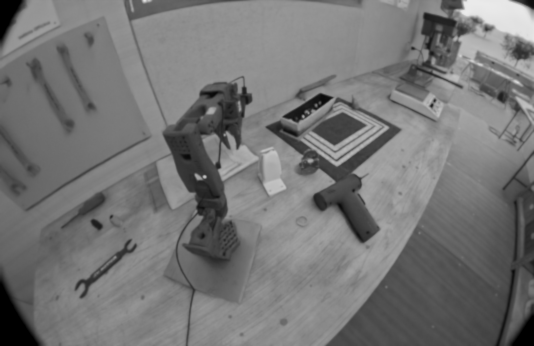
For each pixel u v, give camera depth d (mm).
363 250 355
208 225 321
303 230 402
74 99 322
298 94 896
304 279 324
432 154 560
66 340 173
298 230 402
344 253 355
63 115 306
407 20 1228
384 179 493
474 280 830
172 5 372
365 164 540
